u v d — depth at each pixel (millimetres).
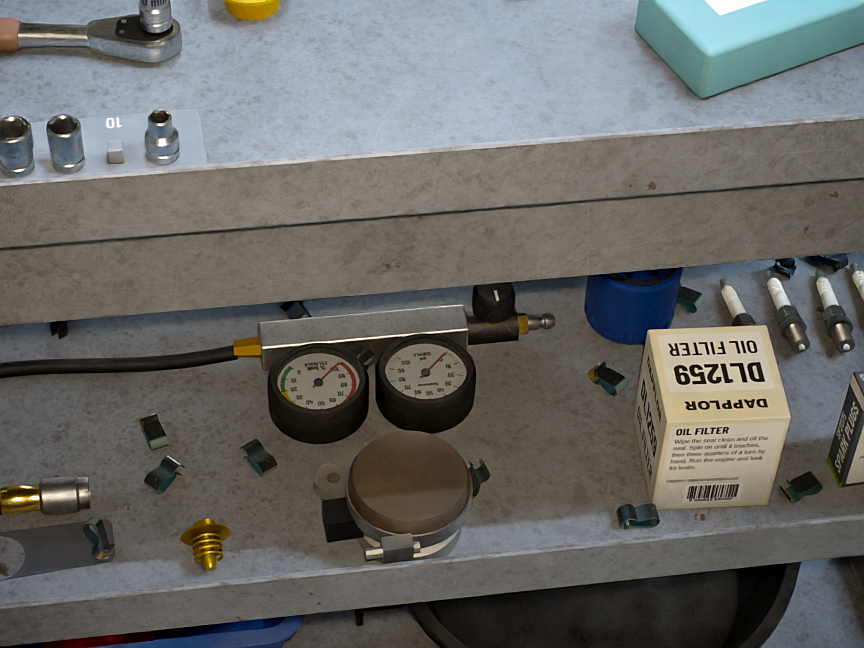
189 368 1356
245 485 1286
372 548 1202
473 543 1258
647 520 1273
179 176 924
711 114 1021
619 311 1351
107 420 1321
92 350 1365
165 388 1343
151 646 1457
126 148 981
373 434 1319
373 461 1231
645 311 1348
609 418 1335
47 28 1031
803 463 1312
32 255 998
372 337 1342
